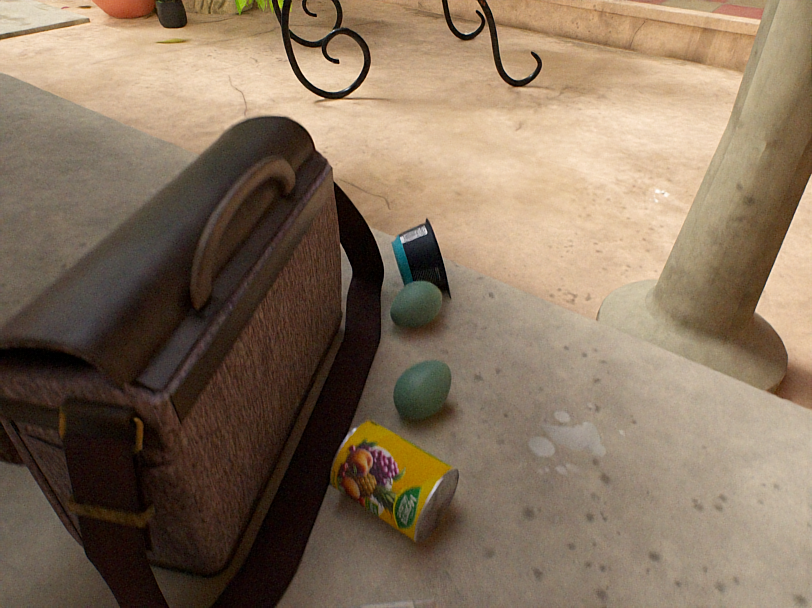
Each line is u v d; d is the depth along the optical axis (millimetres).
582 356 777
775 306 1144
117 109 1848
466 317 834
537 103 1973
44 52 2266
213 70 2160
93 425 407
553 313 845
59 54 2253
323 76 2139
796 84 697
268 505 597
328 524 582
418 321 785
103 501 409
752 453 661
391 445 565
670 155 1673
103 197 1076
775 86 714
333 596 528
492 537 575
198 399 429
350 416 684
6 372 400
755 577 552
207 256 437
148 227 467
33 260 919
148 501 416
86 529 424
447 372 677
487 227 1351
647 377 749
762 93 729
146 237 454
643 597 534
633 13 2384
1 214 1022
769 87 720
